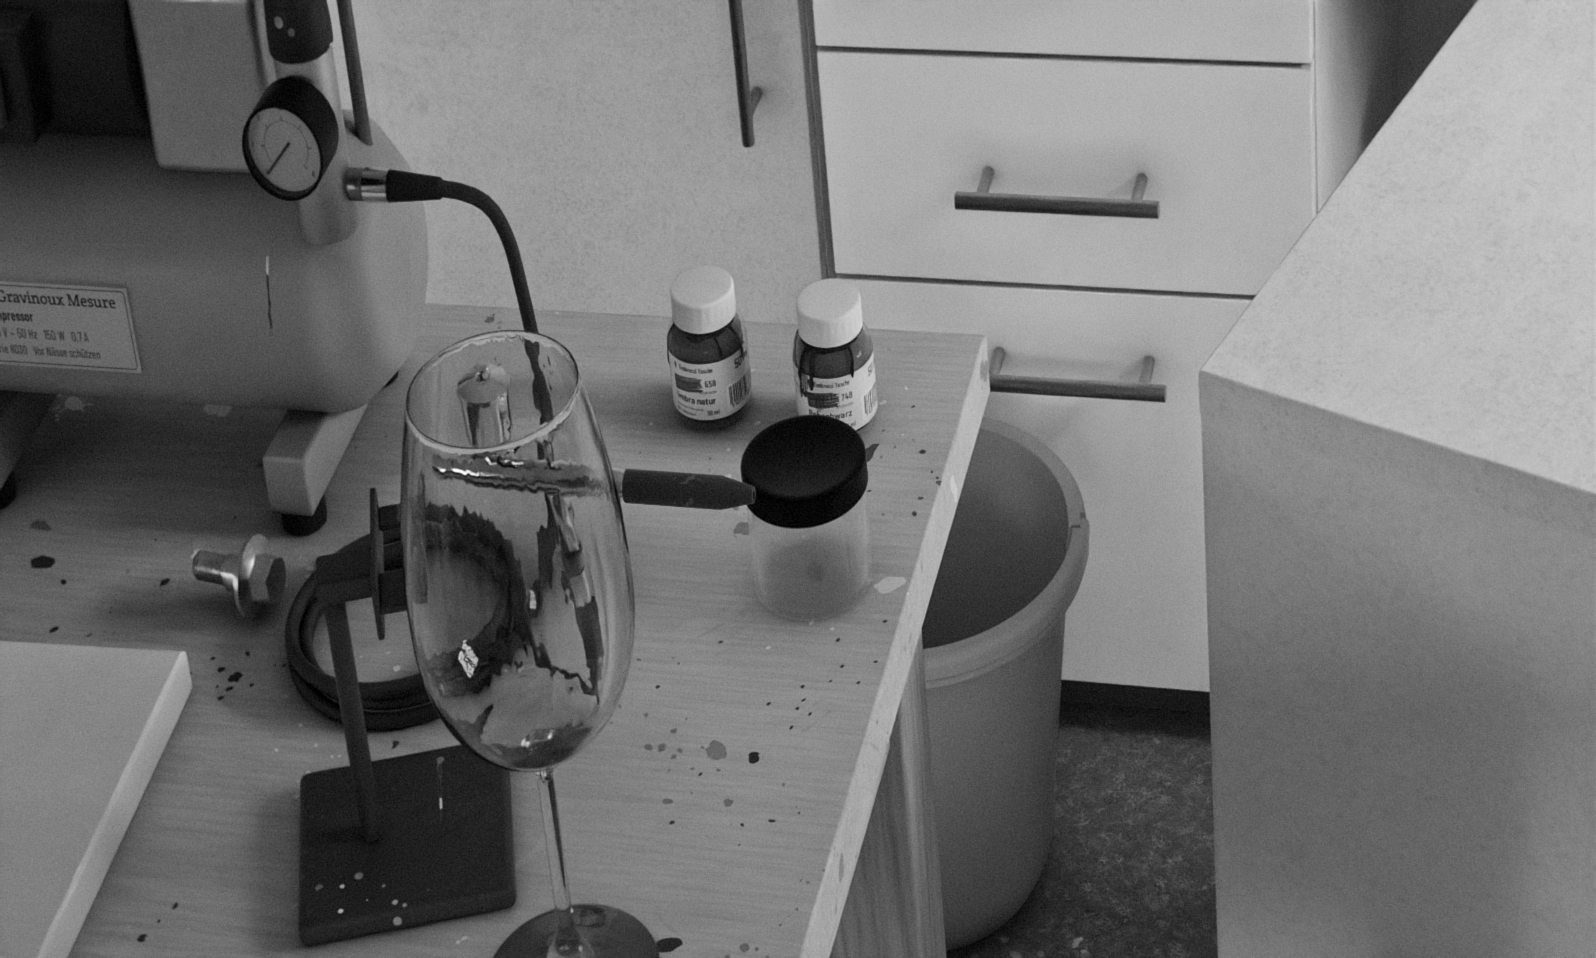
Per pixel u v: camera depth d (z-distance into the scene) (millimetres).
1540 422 1733
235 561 1738
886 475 1774
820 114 3088
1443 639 1780
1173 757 3047
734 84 3057
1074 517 2780
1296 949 1932
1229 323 2839
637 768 1630
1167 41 2738
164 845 1628
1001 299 2884
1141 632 2999
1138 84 2762
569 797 1621
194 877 1609
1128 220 2820
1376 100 3217
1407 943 1882
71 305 1768
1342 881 1891
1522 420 1736
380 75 3146
